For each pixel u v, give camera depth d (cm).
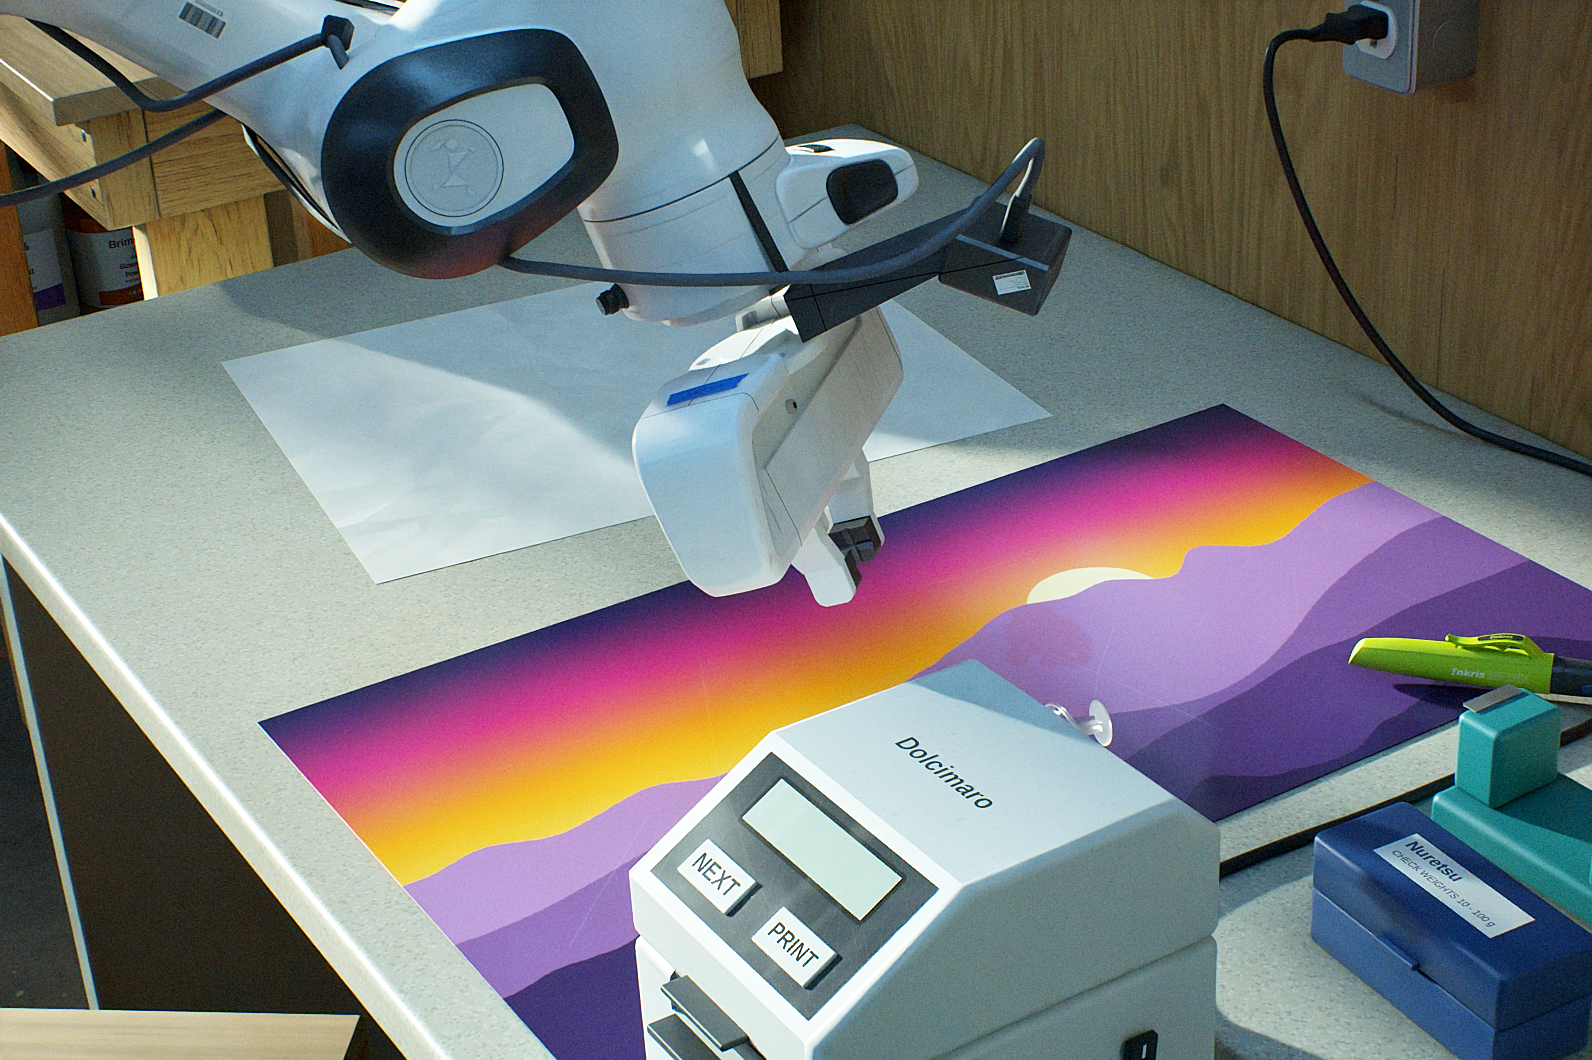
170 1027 137.0
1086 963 93.3
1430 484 145.1
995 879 89.5
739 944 92.2
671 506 105.4
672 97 104.0
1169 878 94.0
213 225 189.2
